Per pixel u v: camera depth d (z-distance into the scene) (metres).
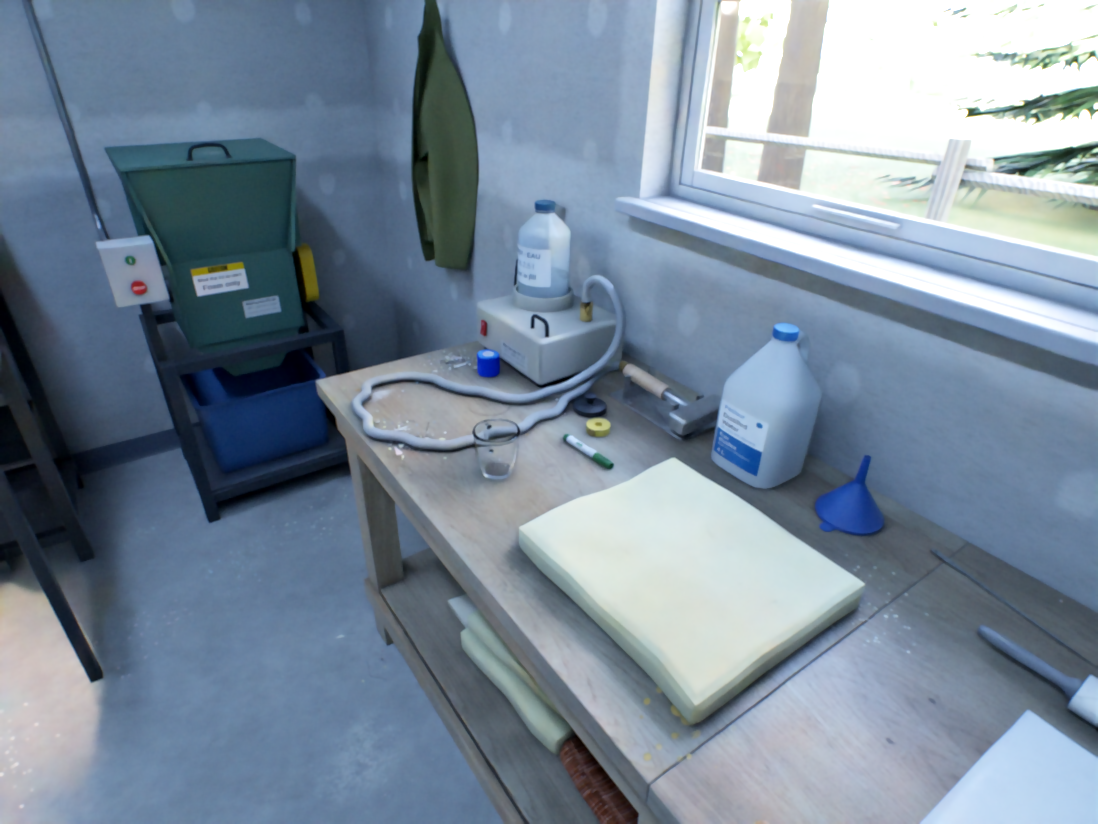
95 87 2.160
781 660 0.879
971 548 1.097
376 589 1.839
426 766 1.633
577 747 1.395
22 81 2.053
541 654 0.892
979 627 0.910
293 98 2.506
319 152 2.643
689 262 1.489
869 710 0.828
